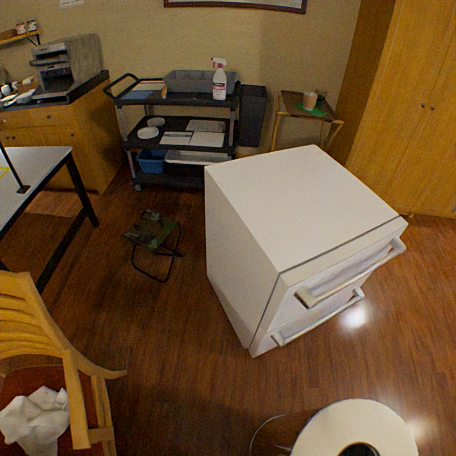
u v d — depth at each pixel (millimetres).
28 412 592
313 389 1139
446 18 931
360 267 888
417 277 1627
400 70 1228
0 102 1647
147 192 2194
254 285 880
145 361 1225
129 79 1963
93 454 579
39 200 2089
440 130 1439
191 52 1782
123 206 2060
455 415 926
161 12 1560
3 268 972
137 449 909
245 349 1300
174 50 1775
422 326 1352
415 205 1954
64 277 1550
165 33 1678
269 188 936
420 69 1190
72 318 1355
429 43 1065
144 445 926
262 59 1778
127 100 1535
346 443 465
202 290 1553
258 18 1555
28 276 507
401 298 1509
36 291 535
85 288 1507
